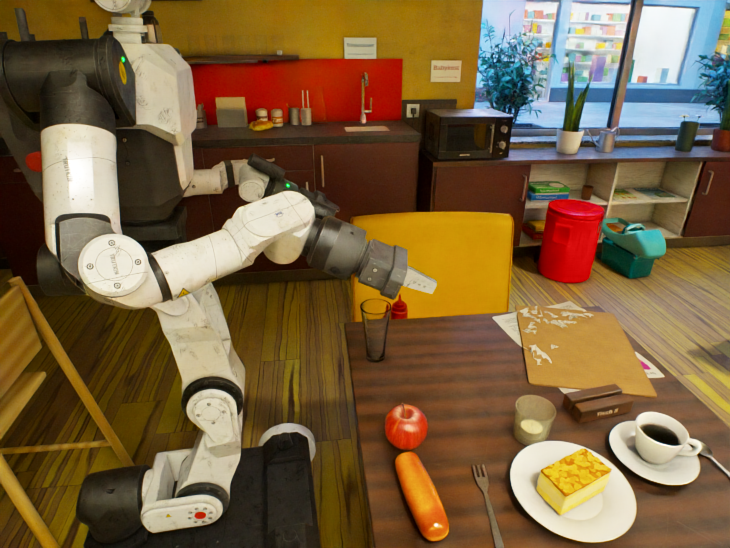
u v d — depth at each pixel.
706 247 3.557
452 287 1.646
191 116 0.903
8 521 1.478
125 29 0.771
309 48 2.853
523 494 0.719
